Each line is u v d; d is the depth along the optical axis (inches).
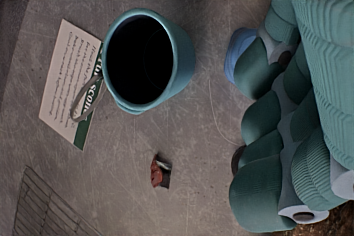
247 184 2.49
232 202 2.61
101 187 16.51
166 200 15.61
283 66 3.93
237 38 9.76
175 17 13.88
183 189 15.26
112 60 10.73
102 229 17.03
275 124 3.64
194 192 15.14
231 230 15.00
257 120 3.81
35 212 17.39
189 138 14.72
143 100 11.09
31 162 17.67
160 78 14.43
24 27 16.15
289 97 3.42
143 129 15.24
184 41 11.18
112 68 10.71
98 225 17.06
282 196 2.16
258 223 2.41
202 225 15.35
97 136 16.00
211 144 14.50
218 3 13.28
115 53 10.93
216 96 14.05
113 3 14.51
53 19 15.53
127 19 9.97
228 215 14.90
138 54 13.65
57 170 17.16
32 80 16.58
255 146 3.36
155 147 15.25
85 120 15.96
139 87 12.61
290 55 3.77
